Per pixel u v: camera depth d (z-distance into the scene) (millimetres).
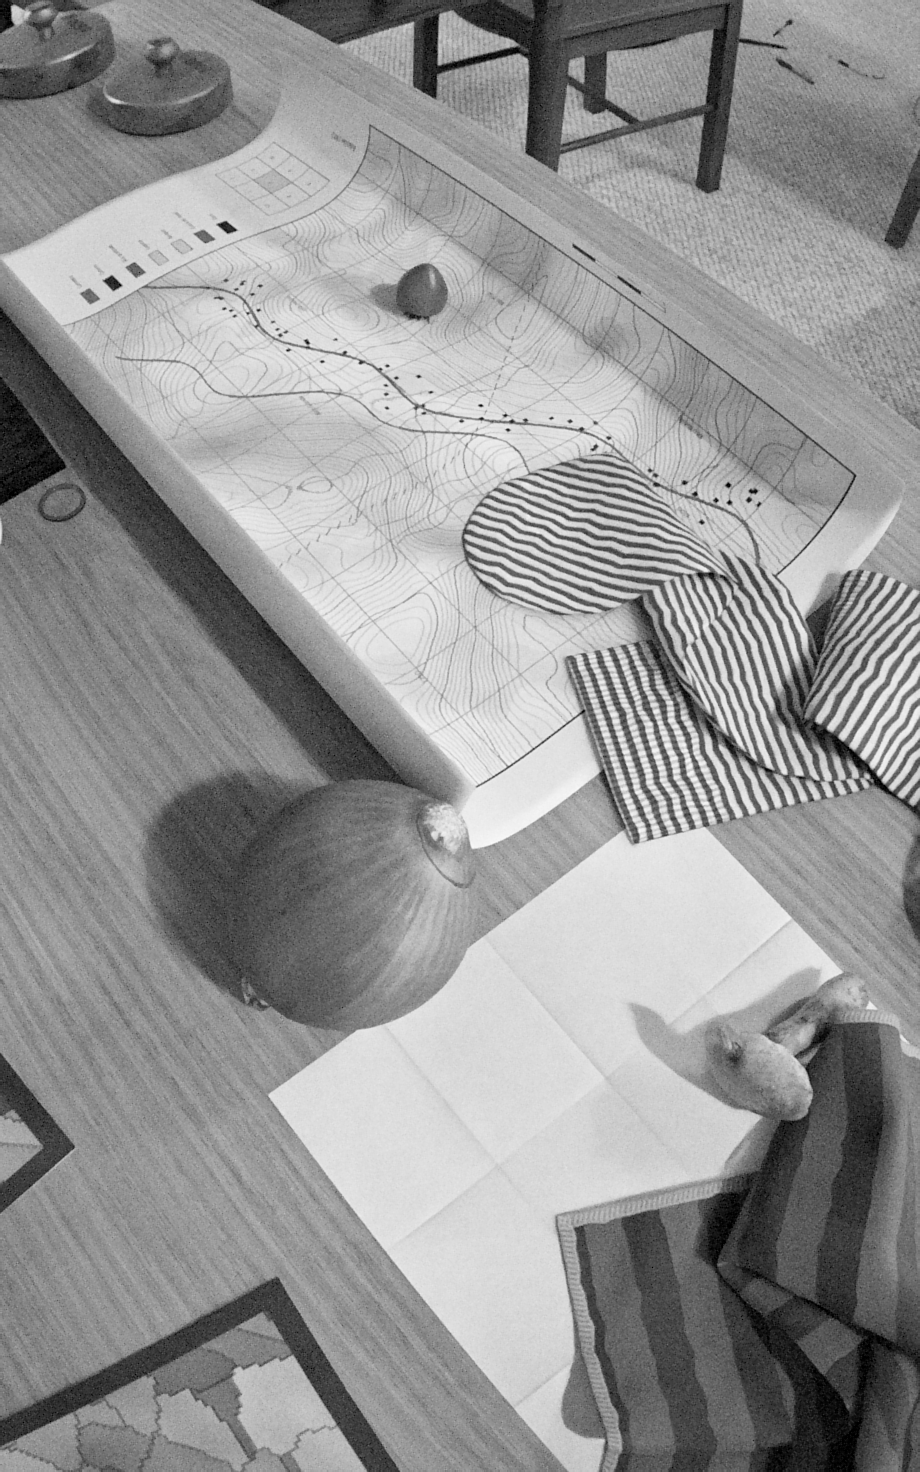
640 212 1951
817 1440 265
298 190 539
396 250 510
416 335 480
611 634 397
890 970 340
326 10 1125
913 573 419
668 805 365
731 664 387
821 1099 304
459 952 296
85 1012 331
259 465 441
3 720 382
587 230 525
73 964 339
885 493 382
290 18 1106
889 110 2230
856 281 1870
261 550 344
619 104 2166
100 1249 296
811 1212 280
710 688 379
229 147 565
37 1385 275
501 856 359
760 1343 280
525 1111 318
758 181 2026
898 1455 242
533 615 401
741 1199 303
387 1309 290
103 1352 281
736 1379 273
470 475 434
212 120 582
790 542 417
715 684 381
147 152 565
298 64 512
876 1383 255
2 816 363
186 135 573
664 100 2184
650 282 505
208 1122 316
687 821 363
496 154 560
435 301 472
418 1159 311
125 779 371
